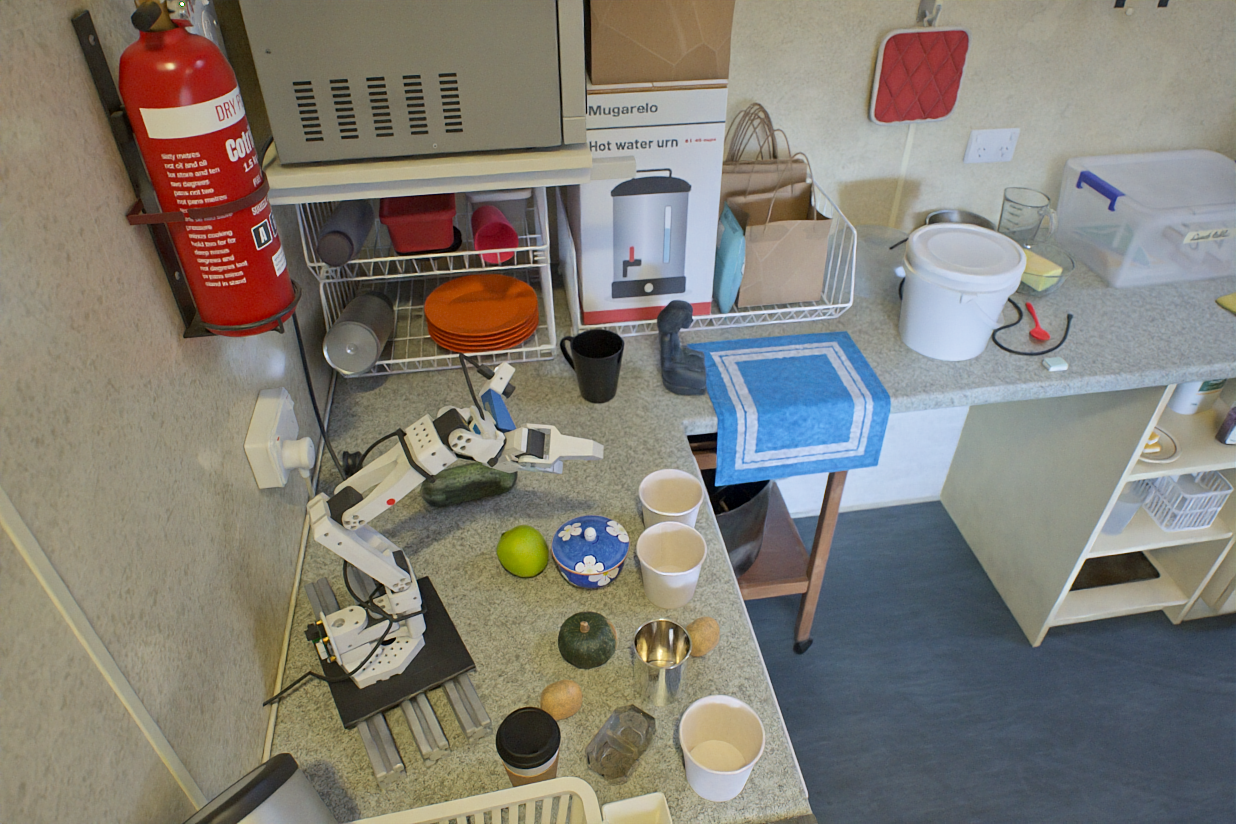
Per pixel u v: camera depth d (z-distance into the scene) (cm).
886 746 188.9
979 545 230.8
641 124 136.0
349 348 131.5
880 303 168.2
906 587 224.8
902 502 249.1
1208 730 191.0
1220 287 174.0
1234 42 173.6
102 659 60.1
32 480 54.1
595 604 109.6
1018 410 206.5
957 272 140.1
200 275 76.7
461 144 108.1
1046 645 209.9
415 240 133.6
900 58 161.4
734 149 171.8
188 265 76.5
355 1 95.6
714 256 153.8
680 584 105.1
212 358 89.9
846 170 178.7
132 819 62.3
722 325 158.9
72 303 61.4
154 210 76.7
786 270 159.6
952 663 206.0
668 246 150.9
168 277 79.0
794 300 165.0
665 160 140.5
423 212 130.4
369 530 90.4
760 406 141.4
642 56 131.2
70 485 58.7
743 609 109.3
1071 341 157.8
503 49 101.6
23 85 57.1
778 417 141.4
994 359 153.1
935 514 246.0
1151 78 176.0
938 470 244.0
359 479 86.2
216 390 90.1
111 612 62.7
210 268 76.0
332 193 111.0
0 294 52.5
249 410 100.8
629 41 129.5
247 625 92.4
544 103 106.5
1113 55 171.4
